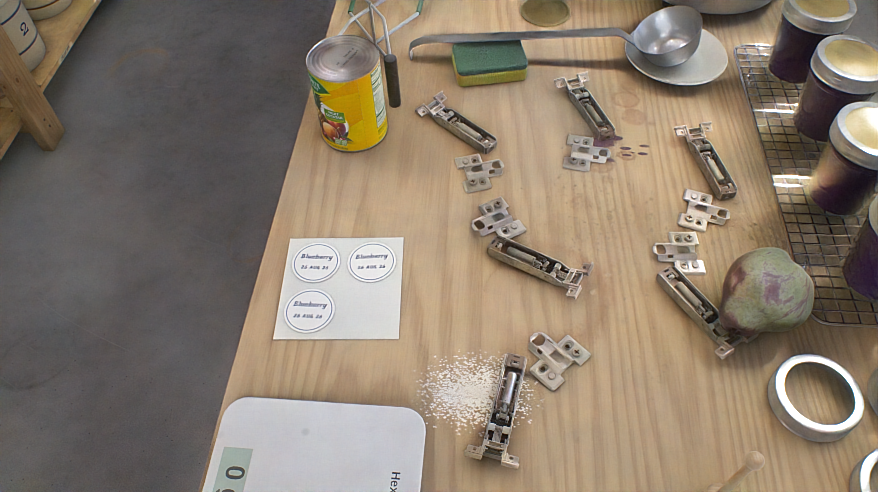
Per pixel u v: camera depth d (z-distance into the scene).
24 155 1.999
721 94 0.807
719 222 0.688
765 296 0.570
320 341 0.625
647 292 0.646
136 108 2.105
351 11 0.911
